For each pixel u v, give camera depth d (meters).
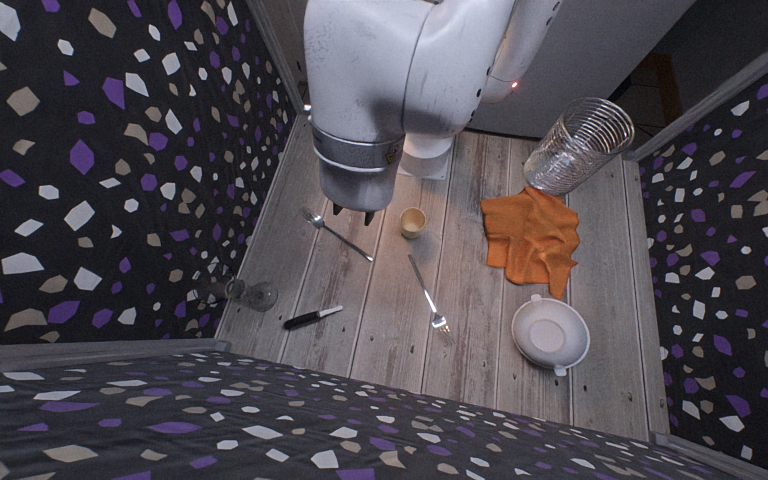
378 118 0.182
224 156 0.480
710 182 0.478
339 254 0.587
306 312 0.549
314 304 0.553
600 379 0.501
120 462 0.152
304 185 0.643
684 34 1.541
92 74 0.278
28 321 0.262
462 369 0.511
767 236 0.389
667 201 0.554
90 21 0.270
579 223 0.601
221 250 0.514
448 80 0.153
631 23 0.935
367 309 0.549
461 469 0.226
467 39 0.146
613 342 0.521
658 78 1.694
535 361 0.484
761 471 0.341
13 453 0.143
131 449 0.166
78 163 0.279
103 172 0.303
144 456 0.161
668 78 1.620
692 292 0.476
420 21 0.149
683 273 0.497
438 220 0.609
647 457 0.372
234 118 0.489
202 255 0.469
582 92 1.203
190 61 0.384
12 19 0.221
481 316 0.541
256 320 0.545
